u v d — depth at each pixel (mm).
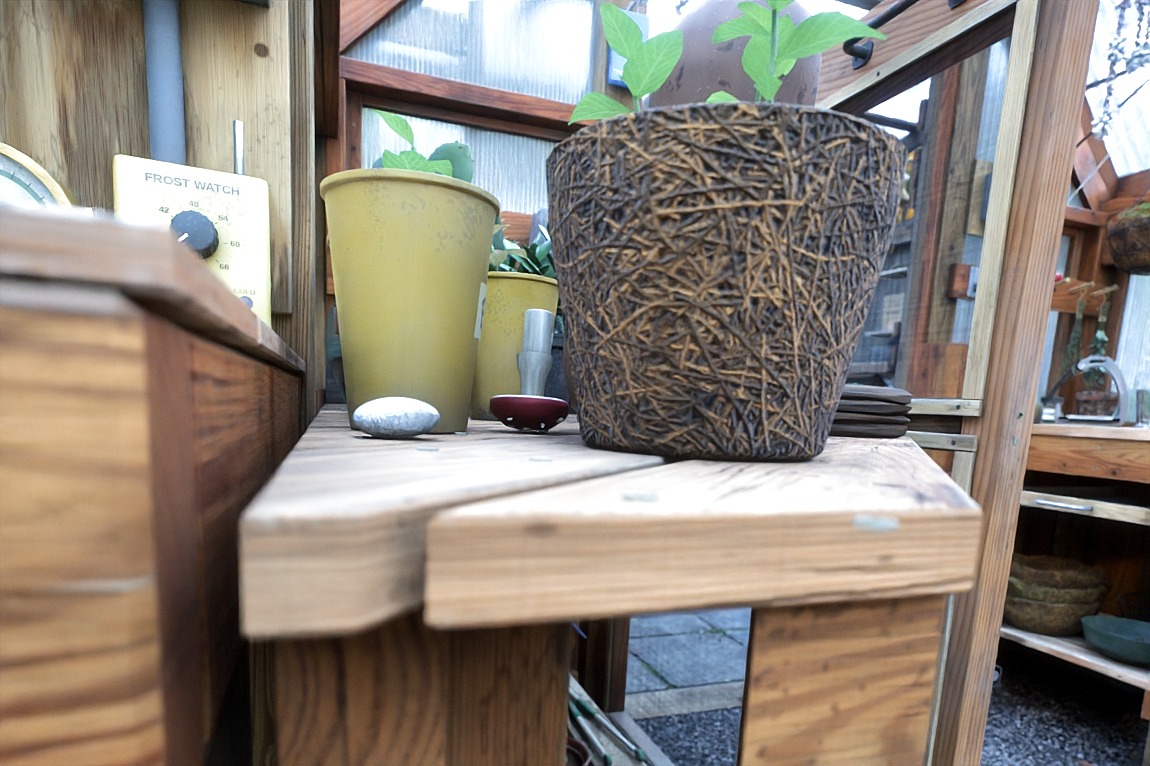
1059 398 1927
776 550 131
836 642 149
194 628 124
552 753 191
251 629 101
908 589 144
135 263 90
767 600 132
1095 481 2020
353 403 318
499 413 366
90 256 88
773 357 225
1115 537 2056
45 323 86
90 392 88
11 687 91
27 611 90
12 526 88
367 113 1347
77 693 94
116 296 90
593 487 147
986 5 607
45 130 444
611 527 118
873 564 139
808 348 228
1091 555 2121
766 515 129
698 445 234
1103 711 1845
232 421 173
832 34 233
